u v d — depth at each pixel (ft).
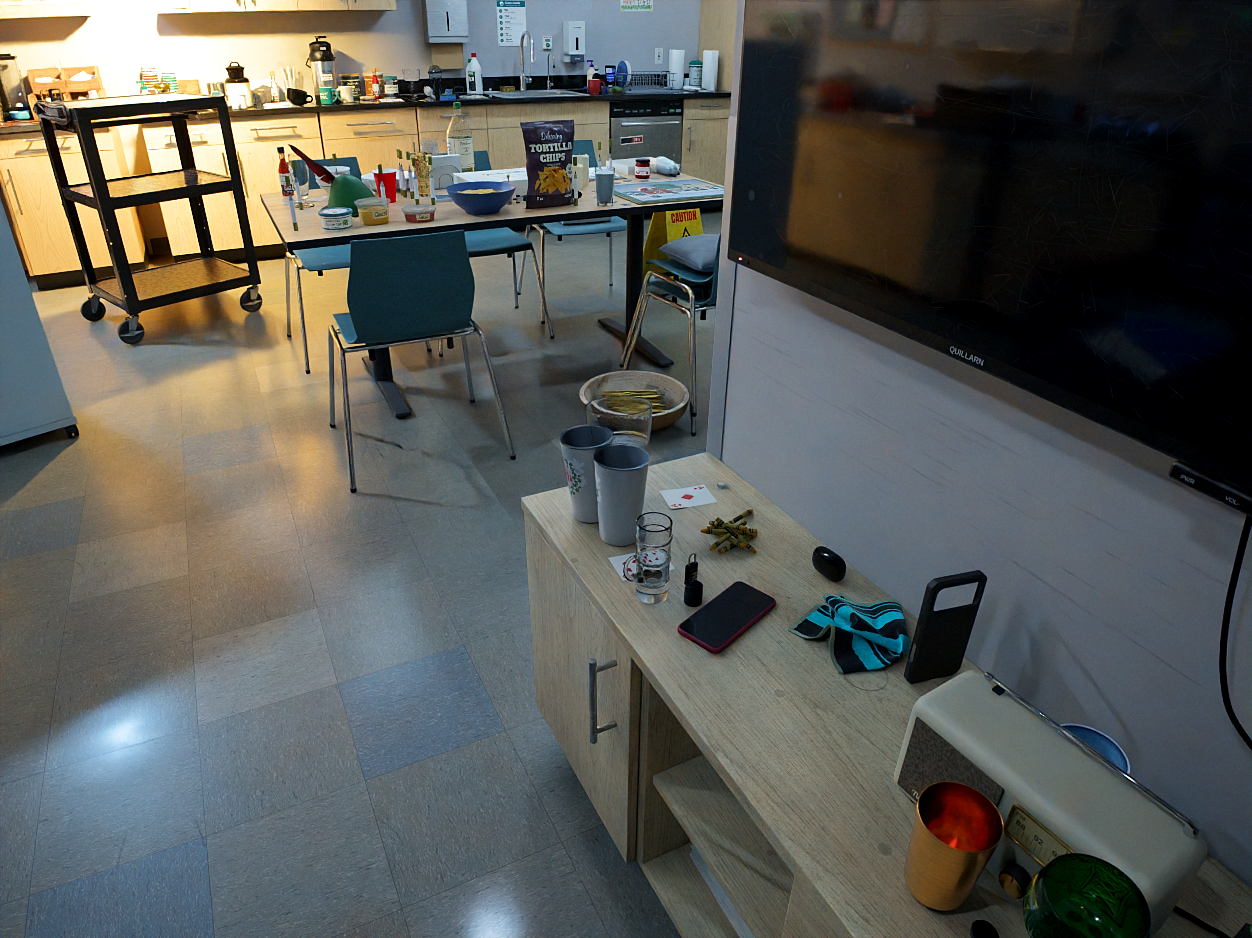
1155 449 2.318
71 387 10.738
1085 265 2.385
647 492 4.725
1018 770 2.398
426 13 17.033
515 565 7.342
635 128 18.707
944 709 2.618
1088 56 2.225
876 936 2.414
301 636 6.447
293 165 9.168
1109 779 2.363
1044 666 3.148
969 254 2.762
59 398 9.186
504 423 8.952
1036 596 3.114
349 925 4.359
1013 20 2.405
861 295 3.289
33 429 9.076
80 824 4.850
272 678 6.026
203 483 8.539
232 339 12.388
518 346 12.214
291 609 6.740
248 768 5.284
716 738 3.108
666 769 4.051
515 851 4.795
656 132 18.996
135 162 16.057
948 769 2.581
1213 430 2.149
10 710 5.650
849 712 3.231
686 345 12.340
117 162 14.213
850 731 3.143
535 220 9.196
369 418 9.977
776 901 3.423
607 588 3.926
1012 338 2.680
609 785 4.358
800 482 4.373
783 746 3.075
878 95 2.963
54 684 5.896
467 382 10.992
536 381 11.048
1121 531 2.727
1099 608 2.868
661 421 9.363
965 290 2.812
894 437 3.645
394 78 16.697
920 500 3.582
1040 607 3.107
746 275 4.402
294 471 8.793
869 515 3.918
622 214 9.672
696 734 3.149
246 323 13.044
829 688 3.348
